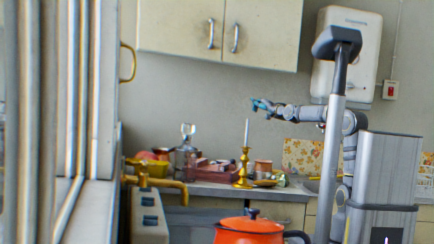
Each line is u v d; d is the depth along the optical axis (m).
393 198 2.071
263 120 3.000
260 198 2.544
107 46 1.303
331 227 2.308
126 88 2.787
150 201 2.037
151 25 2.519
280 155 3.060
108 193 1.223
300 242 2.238
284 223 2.571
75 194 1.131
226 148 2.971
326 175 2.081
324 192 2.091
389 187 2.056
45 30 0.572
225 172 2.603
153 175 2.496
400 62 3.162
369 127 3.178
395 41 3.122
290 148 3.066
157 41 2.536
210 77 2.886
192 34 2.571
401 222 2.087
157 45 2.539
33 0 0.558
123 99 2.792
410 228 2.107
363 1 3.041
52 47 0.576
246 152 2.554
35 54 0.566
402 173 2.066
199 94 2.886
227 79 2.911
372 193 2.033
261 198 2.545
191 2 2.548
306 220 2.644
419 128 3.268
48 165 0.594
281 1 2.656
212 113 2.920
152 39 2.529
